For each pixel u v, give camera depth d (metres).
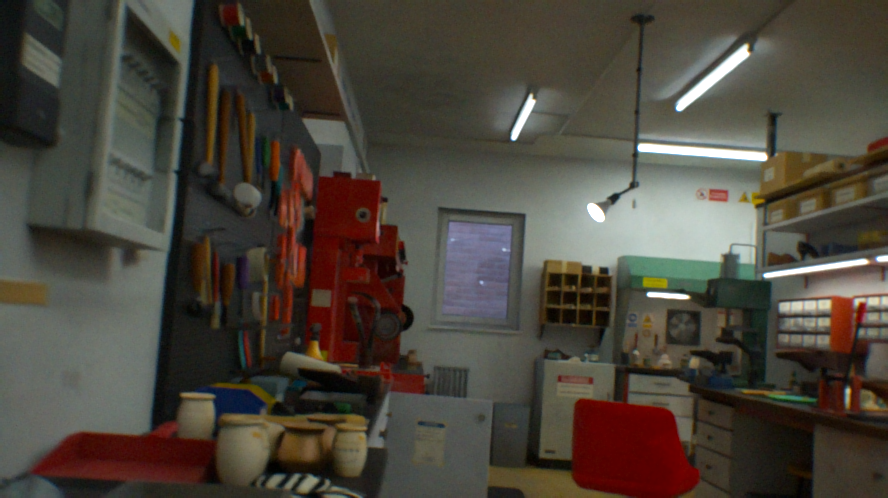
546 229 7.476
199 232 2.010
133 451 1.388
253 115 2.439
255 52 2.273
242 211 2.372
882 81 4.875
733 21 4.136
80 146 1.199
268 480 1.176
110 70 1.211
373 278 4.924
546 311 7.380
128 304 1.638
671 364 7.326
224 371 2.383
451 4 4.175
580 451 2.704
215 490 1.069
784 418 3.784
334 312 3.881
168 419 1.865
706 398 4.818
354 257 3.694
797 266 4.431
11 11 1.016
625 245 7.485
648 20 4.180
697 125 6.142
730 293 5.245
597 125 6.347
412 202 7.461
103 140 1.201
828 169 4.782
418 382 4.665
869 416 3.039
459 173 7.499
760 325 5.243
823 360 3.621
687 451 6.748
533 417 7.277
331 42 2.958
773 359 5.319
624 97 5.564
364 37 4.750
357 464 1.402
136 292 1.680
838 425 3.127
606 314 7.259
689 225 7.519
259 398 2.079
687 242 7.504
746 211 7.547
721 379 4.676
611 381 6.894
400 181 7.476
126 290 1.621
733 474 4.285
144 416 1.788
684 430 6.717
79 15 1.217
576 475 2.711
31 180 1.193
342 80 5.127
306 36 2.543
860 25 4.074
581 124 6.351
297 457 1.382
